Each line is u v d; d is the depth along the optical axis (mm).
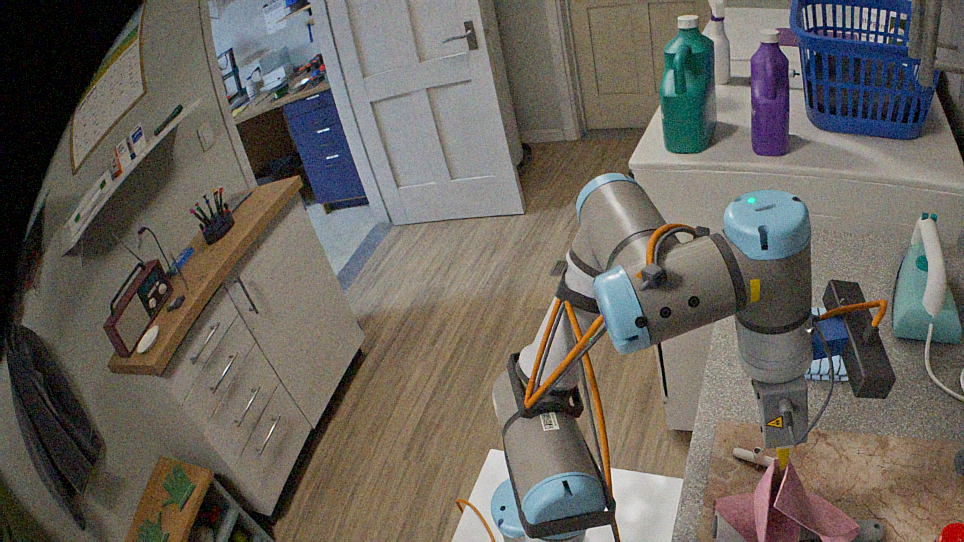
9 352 525
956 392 980
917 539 829
